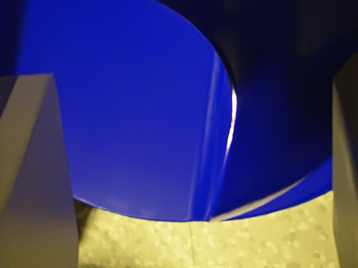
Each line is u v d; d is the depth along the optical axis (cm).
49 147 9.0
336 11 10.7
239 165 11.1
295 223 30.8
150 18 12.8
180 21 12.6
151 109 13.3
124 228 33.7
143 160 13.7
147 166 13.7
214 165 11.6
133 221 33.5
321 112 11.3
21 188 7.6
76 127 13.9
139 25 12.9
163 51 12.9
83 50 13.4
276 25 10.3
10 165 7.6
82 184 14.3
